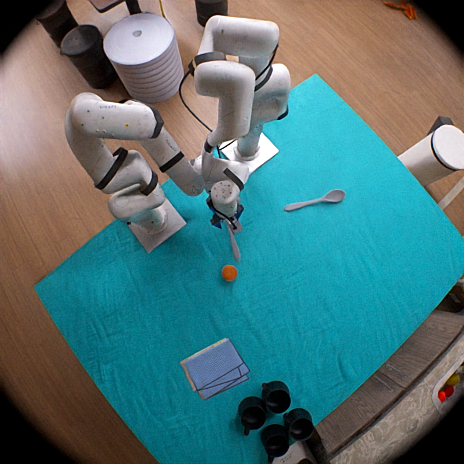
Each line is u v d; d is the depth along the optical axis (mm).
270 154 1105
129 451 1610
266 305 1009
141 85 1864
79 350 971
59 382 1693
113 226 1063
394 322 997
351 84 2140
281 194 1091
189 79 2135
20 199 1941
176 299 1012
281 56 2186
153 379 955
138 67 1677
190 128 2050
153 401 940
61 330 984
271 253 1046
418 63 2208
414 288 1021
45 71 2170
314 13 2295
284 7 2304
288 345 982
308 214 1076
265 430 899
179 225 1048
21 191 1953
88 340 979
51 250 1868
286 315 1003
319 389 951
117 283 1021
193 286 1021
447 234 1063
